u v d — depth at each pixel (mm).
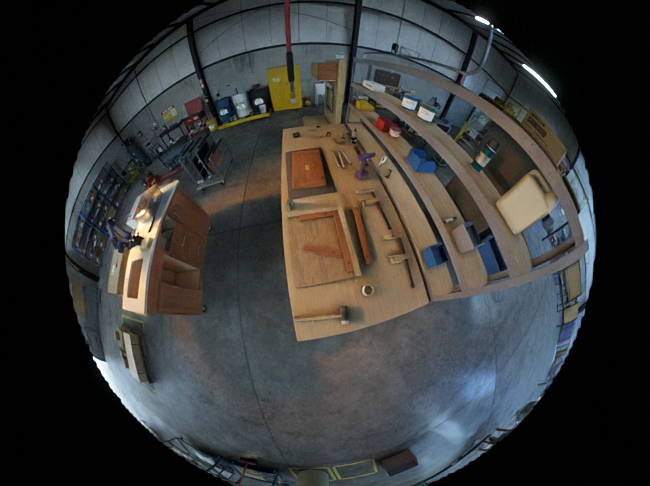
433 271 893
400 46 2327
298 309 791
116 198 2020
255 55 2215
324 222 1027
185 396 719
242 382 1077
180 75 1543
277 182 2384
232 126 3684
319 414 968
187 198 1318
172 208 1060
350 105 1475
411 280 870
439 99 4190
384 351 1358
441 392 997
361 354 1348
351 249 925
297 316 757
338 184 1217
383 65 652
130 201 2267
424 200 808
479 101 254
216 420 663
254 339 1356
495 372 907
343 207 1112
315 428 854
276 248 1870
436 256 940
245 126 3578
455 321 1467
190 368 996
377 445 661
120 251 486
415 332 1446
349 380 1200
